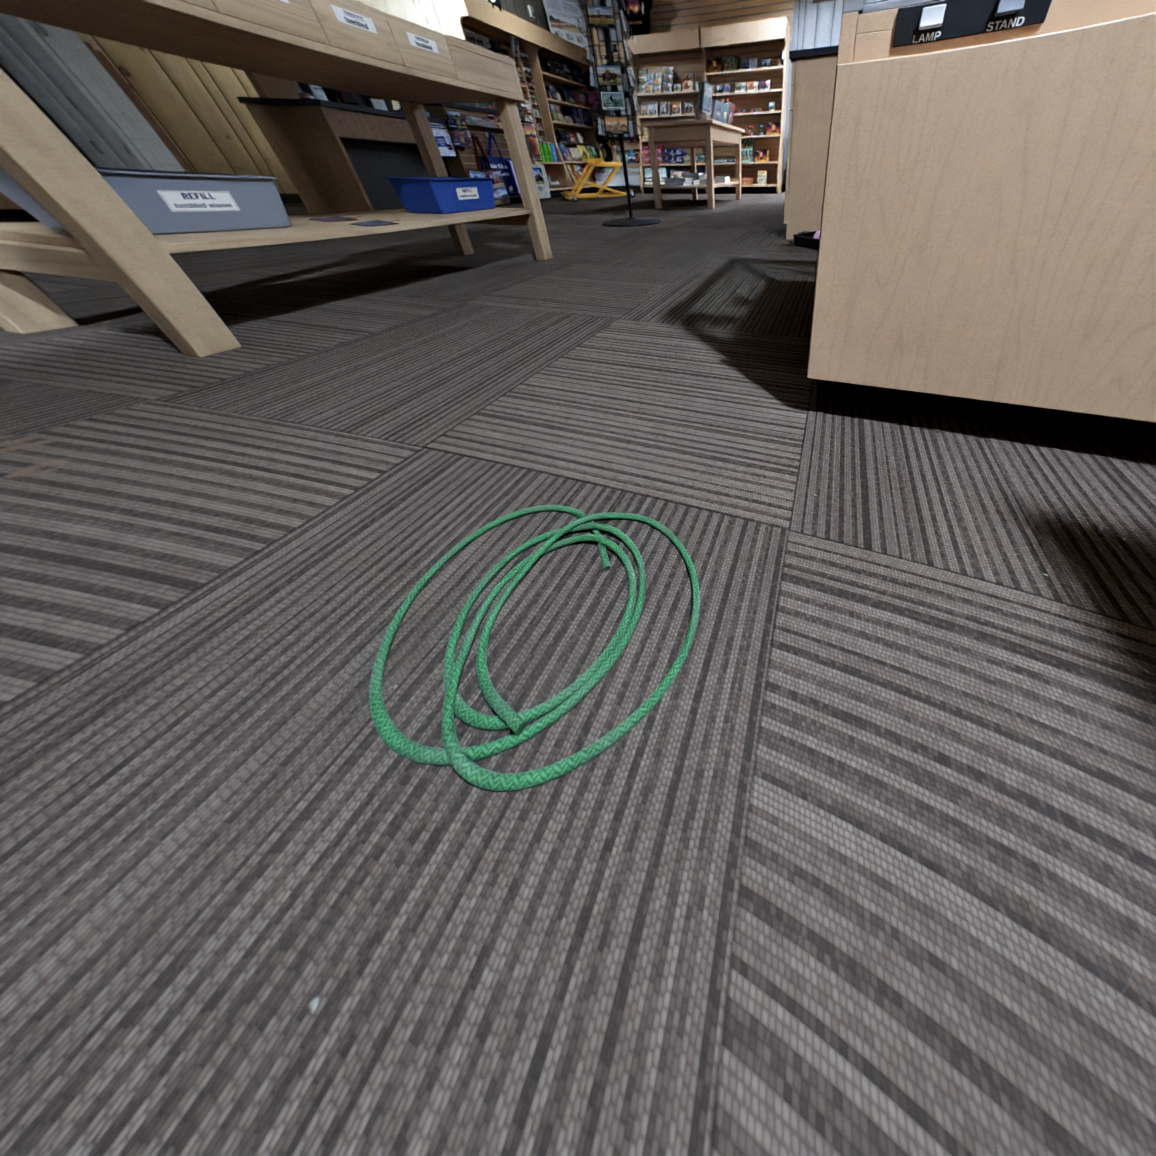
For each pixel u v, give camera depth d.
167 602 0.439
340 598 0.423
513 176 4.630
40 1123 0.241
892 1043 0.226
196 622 0.418
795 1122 0.214
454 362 0.909
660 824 0.276
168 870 0.290
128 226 0.871
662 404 0.729
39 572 0.486
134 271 0.880
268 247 2.186
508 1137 0.216
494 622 0.390
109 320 1.180
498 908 0.257
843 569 0.427
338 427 0.692
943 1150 0.212
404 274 1.671
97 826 0.312
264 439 0.671
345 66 1.207
